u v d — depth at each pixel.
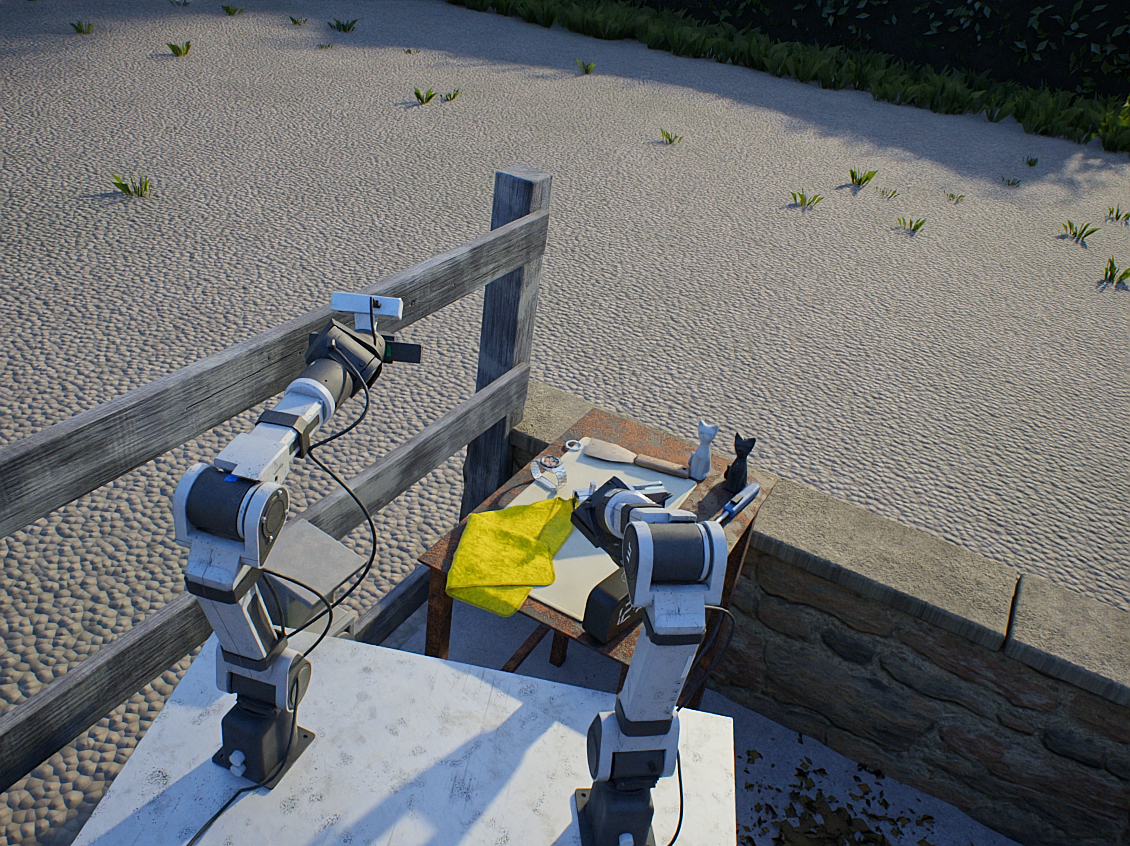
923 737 1.954
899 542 1.951
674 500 1.623
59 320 3.338
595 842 1.068
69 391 2.949
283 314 3.601
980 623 1.757
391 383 3.247
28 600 2.168
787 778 1.991
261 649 0.985
